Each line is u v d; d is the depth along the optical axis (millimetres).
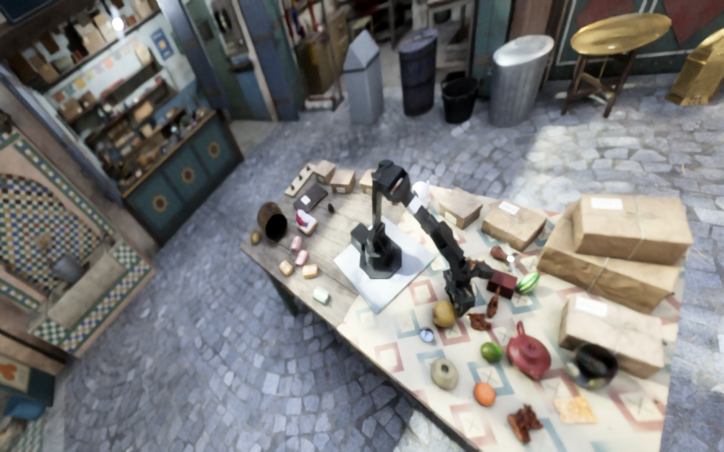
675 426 1053
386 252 1069
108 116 4718
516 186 1986
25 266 2947
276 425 1727
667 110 1823
